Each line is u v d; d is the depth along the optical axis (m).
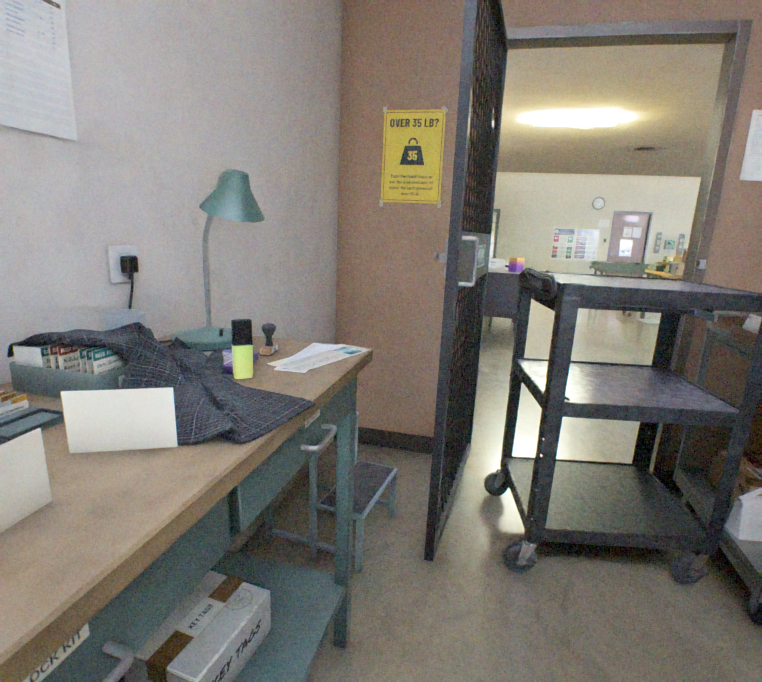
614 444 2.769
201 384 0.825
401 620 1.433
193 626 0.971
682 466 2.065
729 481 1.510
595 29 1.913
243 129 1.472
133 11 1.003
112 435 0.573
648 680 1.259
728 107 1.859
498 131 2.056
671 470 2.258
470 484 2.254
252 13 1.447
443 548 1.780
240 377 0.876
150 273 1.144
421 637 1.374
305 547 1.749
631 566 1.716
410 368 2.472
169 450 0.588
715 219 1.962
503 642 1.368
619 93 5.663
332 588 1.257
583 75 5.120
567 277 1.722
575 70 4.983
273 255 1.758
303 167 1.930
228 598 1.052
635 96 5.740
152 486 0.505
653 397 1.590
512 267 5.727
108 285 1.022
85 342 0.732
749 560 1.458
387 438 2.594
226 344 1.078
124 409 0.569
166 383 0.761
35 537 0.412
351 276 2.436
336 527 1.230
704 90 5.358
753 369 1.414
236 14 1.367
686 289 1.481
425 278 2.343
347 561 1.248
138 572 0.415
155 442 0.589
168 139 1.154
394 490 1.923
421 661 1.295
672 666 1.303
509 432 2.115
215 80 1.307
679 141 8.037
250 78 1.478
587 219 12.821
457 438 1.985
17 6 0.761
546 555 1.762
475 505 2.078
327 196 2.221
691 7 1.822
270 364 0.976
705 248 1.996
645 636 1.405
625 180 12.369
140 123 1.060
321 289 2.271
